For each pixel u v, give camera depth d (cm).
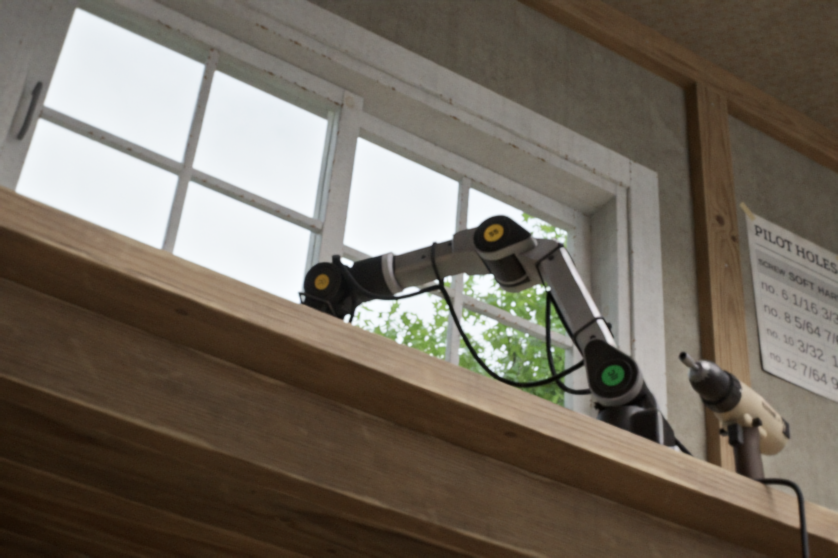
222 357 118.1
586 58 276.8
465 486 126.2
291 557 152.9
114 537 152.2
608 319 246.2
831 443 259.9
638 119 276.3
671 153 276.9
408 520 122.0
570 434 127.0
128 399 111.2
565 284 162.0
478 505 125.9
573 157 256.6
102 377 110.8
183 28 226.5
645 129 276.0
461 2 263.1
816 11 280.8
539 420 125.7
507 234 167.6
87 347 111.4
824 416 262.7
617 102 275.2
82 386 109.4
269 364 118.5
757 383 256.1
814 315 276.9
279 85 235.1
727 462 234.9
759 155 294.9
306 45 233.4
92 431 131.3
